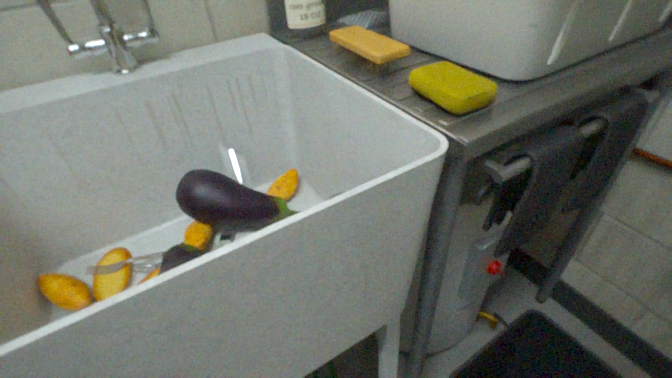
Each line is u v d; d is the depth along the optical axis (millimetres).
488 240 751
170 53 716
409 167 360
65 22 621
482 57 516
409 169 359
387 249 434
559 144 444
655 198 834
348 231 365
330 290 417
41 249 659
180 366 345
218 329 343
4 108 552
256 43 729
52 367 261
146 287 266
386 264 456
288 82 743
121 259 674
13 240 605
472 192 716
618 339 1043
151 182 712
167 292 279
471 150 402
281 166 857
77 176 637
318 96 643
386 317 566
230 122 737
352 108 550
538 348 834
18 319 526
